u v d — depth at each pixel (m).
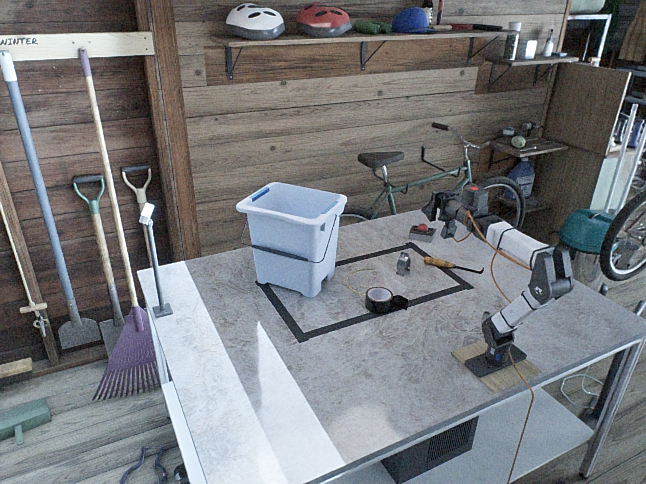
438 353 1.553
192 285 1.881
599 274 2.976
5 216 2.158
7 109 2.069
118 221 2.167
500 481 1.795
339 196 1.821
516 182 3.096
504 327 1.406
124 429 2.263
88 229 2.430
